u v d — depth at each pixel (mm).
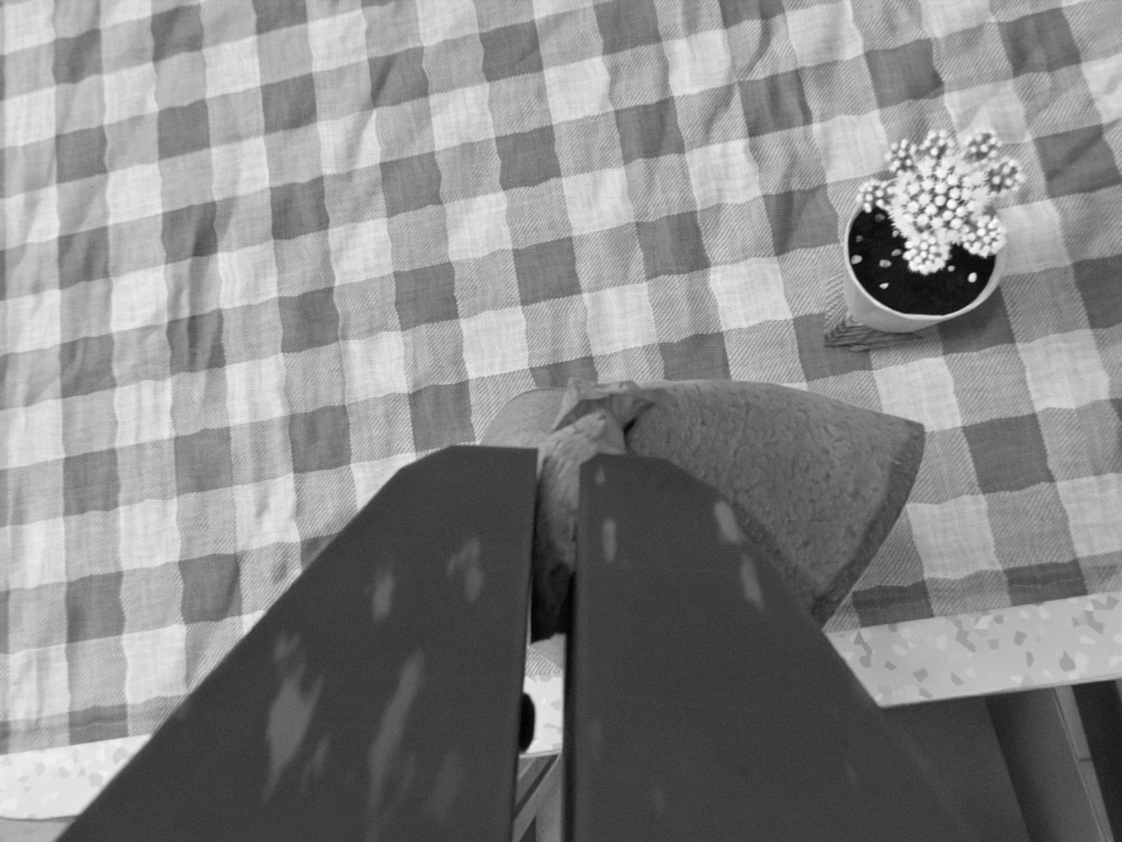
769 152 346
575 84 366
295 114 385
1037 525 303
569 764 70
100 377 374
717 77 356
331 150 379
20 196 400
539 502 88
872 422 117
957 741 956
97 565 357
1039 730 813
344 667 66
